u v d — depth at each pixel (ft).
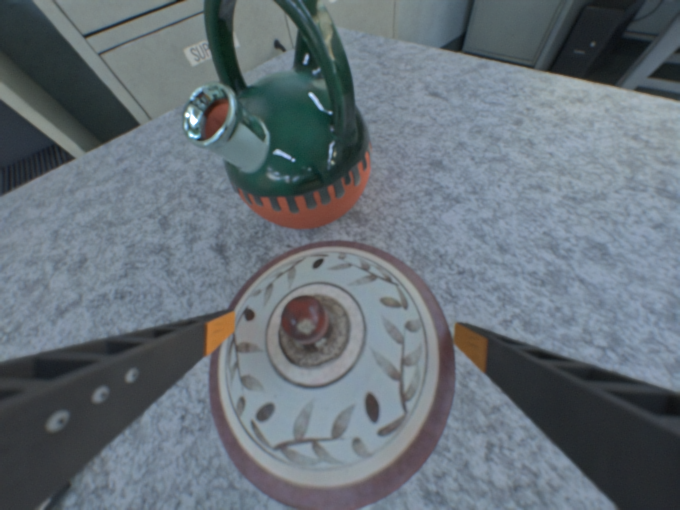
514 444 0.448
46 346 0.692
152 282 0.759
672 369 0.473
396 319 0.286
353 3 2.303
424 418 0.263
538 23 4.618
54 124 1.764
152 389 0.184
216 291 0.709
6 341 0.719
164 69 1.713
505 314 0.568
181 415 0.550
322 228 0.778
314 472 0.246
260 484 0.257
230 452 0.276
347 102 0.469
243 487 0.470
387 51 1.393
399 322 0.286
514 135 0.881
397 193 0.812
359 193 0.650
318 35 0.385
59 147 2.055
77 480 0.513
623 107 0.879
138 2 1.464
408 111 1.052
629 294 0.554
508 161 0.819
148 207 0.954
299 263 0.355
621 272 0.581
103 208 0.990
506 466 0.435
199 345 0.243
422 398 0.267
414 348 0.279
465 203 0.752
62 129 1.837
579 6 4.041
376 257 0.375
